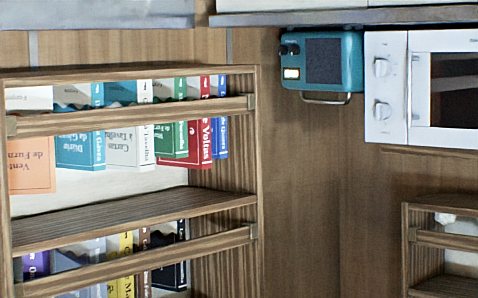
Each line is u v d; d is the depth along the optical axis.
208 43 2.315
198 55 2.291
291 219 2.612
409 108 2.077
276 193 2.554
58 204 1.981
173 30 2.221
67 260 1.908
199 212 1.998
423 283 2.470
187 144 2.055
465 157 2.189
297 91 2.599
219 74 2.021
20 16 1.874
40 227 1.813
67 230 1.780
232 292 2.218
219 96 2.118
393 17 1.919
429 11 1.866
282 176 2.570
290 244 2.615
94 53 2.043
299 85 2.366
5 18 1.848
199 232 2.268
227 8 2.239
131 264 1.866
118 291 1.919
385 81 2.159
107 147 2.001
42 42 1.936
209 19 2.238
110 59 2.078
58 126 1.709
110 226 1.811
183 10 2.223
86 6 2.000
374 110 2.160
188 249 1.988
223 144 2.138
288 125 2.577
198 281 2.285
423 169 2.594
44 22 1.920
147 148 1.958
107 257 1.929
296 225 2.631
